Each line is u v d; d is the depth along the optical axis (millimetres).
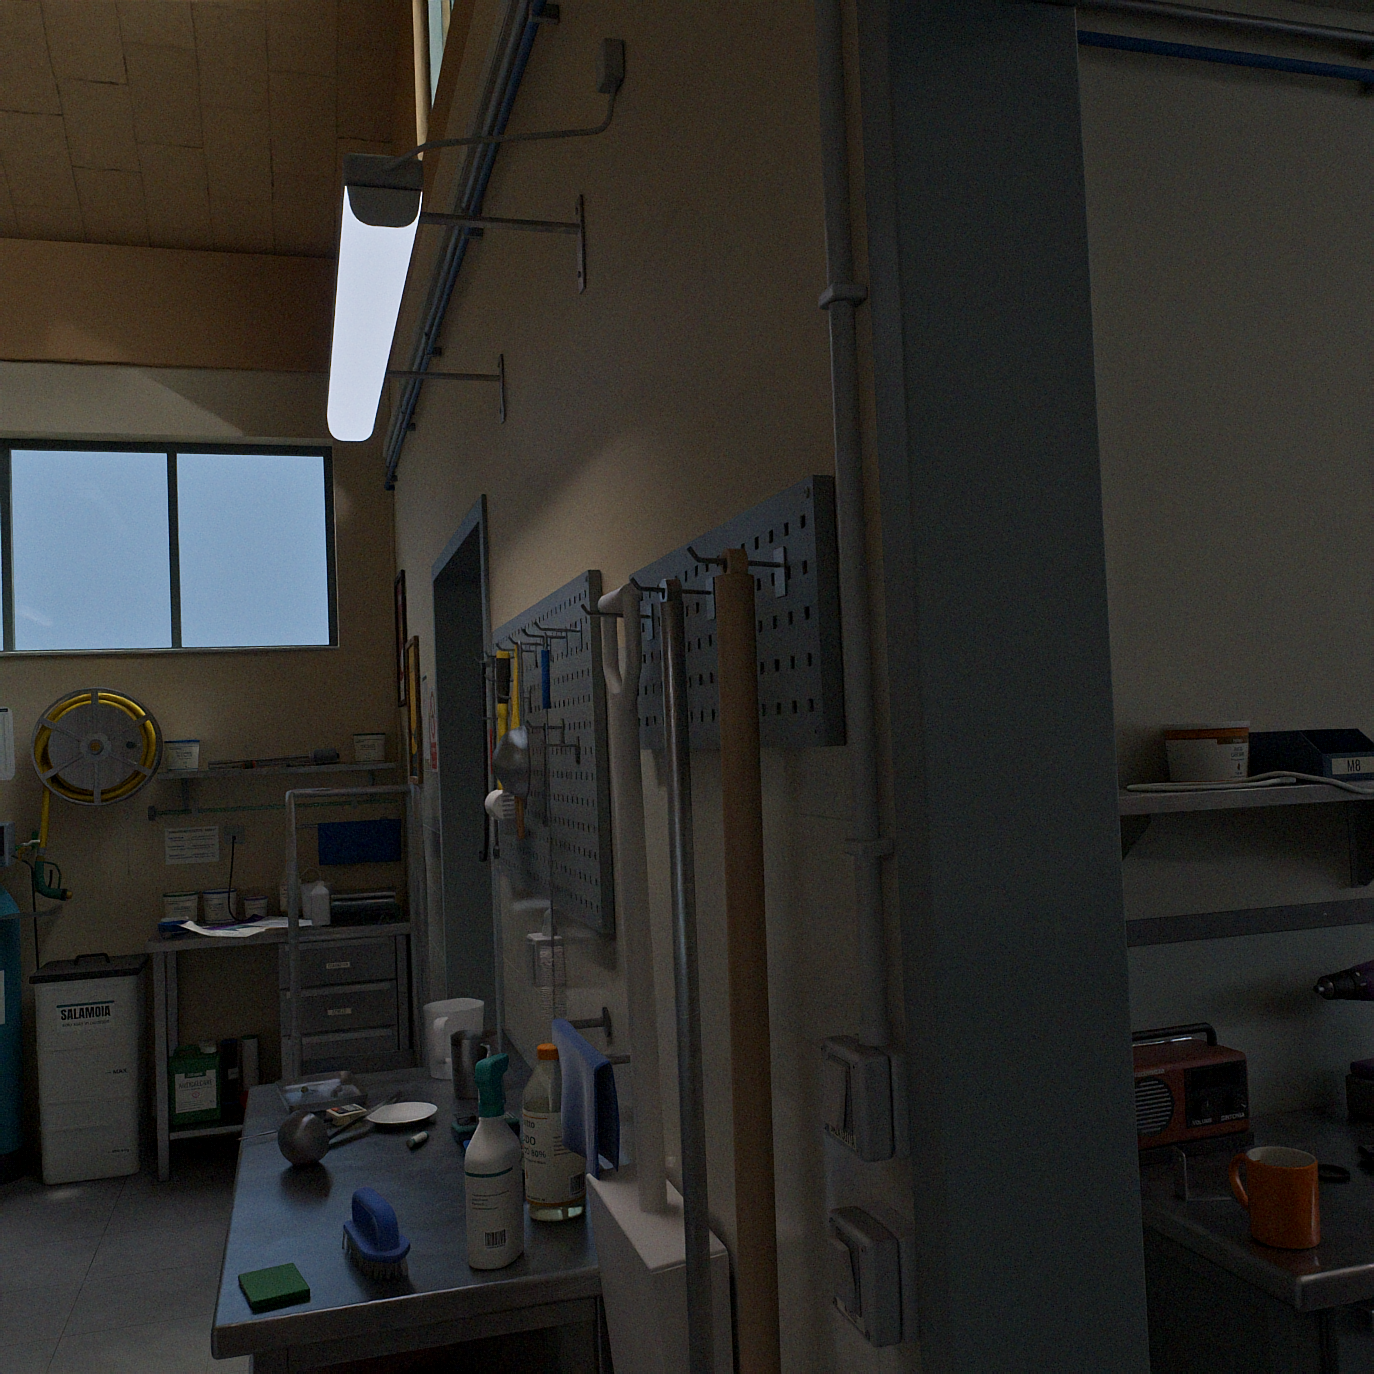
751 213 1234
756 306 1228
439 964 4357
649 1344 1407
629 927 1512
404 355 4999
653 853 1648
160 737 5398
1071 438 946
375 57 4933
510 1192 1697
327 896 5149
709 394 1374
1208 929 2021
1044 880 921
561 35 2044
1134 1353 923
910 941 926
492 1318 1664
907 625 917
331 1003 5050
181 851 5450
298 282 5674
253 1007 5505
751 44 1221
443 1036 2612
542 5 2015
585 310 1935
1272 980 2058
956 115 932
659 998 1640
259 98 5012
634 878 1512
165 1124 4876
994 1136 900
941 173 926
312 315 5684
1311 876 2089
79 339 5408
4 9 4542
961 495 917
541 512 2326
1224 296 2097
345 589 5700
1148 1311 1807
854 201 1010
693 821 1475
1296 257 2143
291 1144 2118
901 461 918
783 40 1143
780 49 1151
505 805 2346
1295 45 2164
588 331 1920
